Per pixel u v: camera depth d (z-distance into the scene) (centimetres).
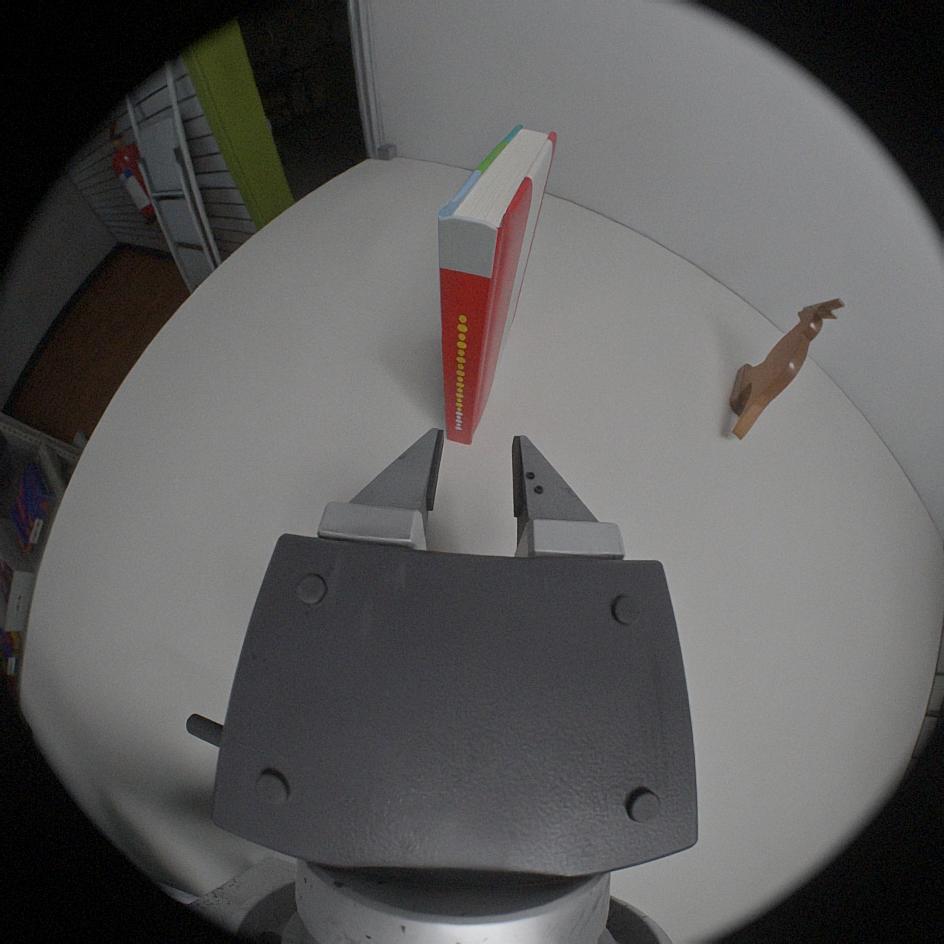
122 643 19.7
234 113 40.1
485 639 5.5
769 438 32.3
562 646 5.4
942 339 15.4
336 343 30.7
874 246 17.0
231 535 24.7
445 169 43.0
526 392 30.6
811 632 25.7
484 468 28.2
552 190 41.6
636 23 11.8
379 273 33.9
